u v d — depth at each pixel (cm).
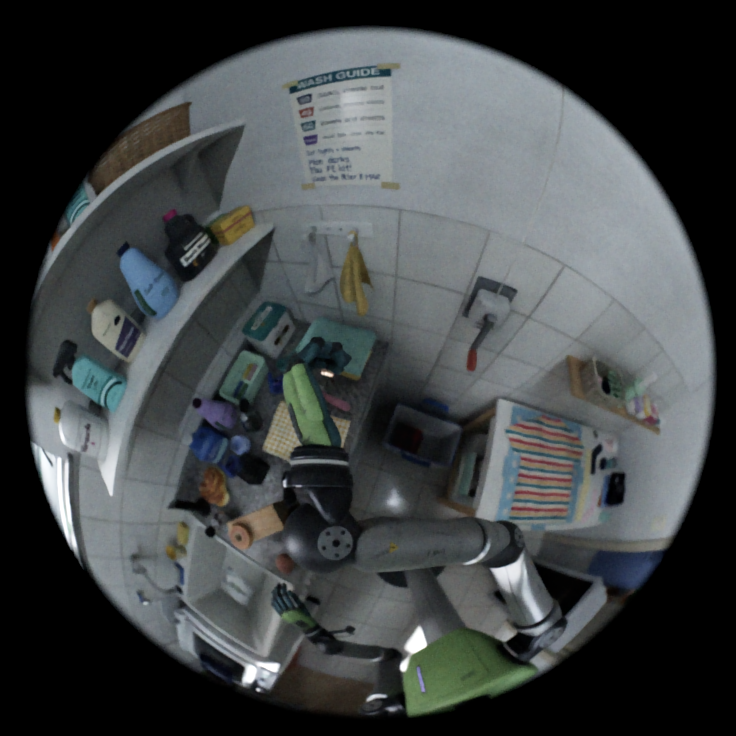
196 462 61.7
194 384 59.5
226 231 39.3
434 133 19.7
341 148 26.5
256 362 80.7
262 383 78.1
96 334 16.3
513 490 67.9
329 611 88.7
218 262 39.4
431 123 17.8
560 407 77.1
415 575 73.8
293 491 52.3
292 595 31.9
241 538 44.8
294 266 62.3
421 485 135.2
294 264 61.5
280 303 84.4
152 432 42.5
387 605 91.7
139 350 29.0
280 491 60.2
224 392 70.8
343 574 106.0
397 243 45.3
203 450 55.3
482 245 37.4
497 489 69.7
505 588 18.9
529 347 57.1
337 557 12.6
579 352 47.2
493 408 93.7
